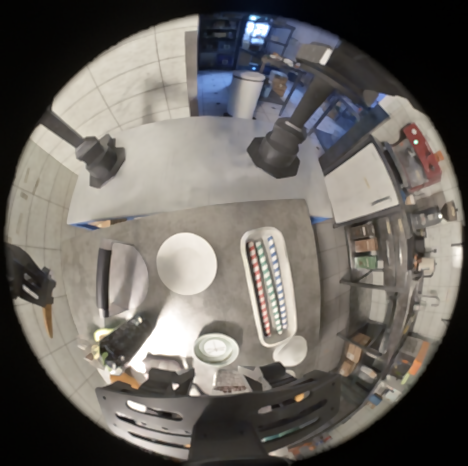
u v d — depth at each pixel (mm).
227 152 421
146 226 251
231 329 251
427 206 342
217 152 416
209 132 423
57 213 362
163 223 257
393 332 441
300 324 272
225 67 1526
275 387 52
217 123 434
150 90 276
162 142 394
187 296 248
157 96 326
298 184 444
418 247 409
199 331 242
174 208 377
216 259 264
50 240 304
